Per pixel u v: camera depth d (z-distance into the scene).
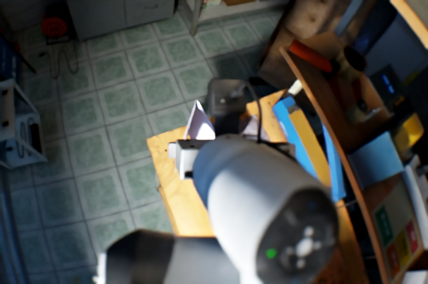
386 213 0.317
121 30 2.224
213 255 0.167
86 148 1.665
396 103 0.723
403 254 0.252
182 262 0.161
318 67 0.487
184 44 2.138
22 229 1.336
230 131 0.290
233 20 2.301
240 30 2.234
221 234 0.153
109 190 1.516
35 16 2.187
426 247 0.231
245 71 1.994
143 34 2.197
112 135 1.718
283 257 0.111
